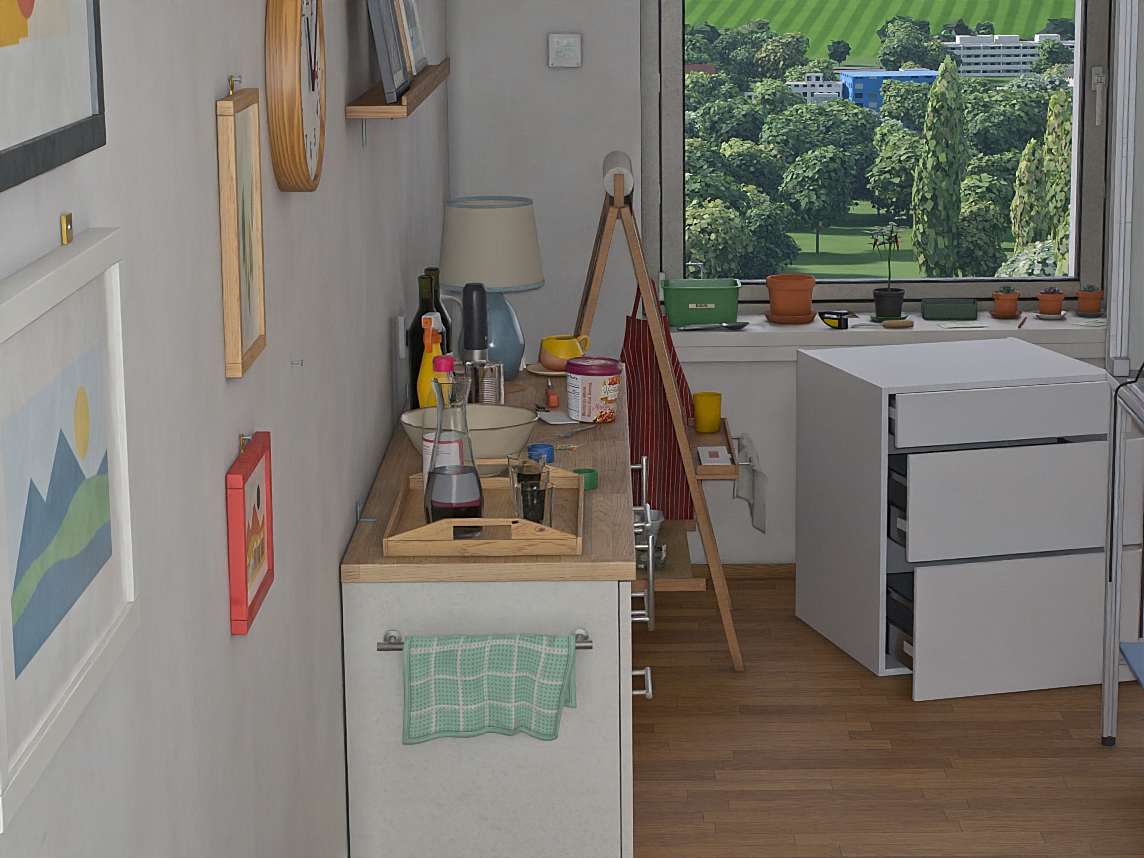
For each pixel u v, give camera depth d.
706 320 7.040
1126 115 5.358
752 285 7.256
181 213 2.511
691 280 7.169
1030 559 5.961
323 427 3.756
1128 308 5.428
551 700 3.921
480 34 6.808
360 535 4.132
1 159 1.649
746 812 5.228
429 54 6.145
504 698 3.927
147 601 2.304
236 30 2.901
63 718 1.820
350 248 4.183
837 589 6.388
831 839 5.069
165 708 2.393
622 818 4.028
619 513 4.263
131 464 2.090
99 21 1.975
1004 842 5.041
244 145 2.859
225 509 2.782
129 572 2.092
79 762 2.002
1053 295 7.066
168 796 2.404
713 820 5.184
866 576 6.190
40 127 1.790
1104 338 6.929
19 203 1.815
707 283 7.170
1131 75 5.332
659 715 5.872
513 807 4.024
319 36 3.408
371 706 3.995
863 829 5.122
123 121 2.212
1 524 1.663
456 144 6.866
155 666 2.342
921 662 5.932
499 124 6.854
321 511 3.719
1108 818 5.167
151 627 2.323
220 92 2.775
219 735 2.723
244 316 2.853
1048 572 5.975
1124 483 6.041
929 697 5.954
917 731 5.734
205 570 2.639
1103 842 5.034
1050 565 5.973
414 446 4.561
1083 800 5.274
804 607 6.631
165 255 2.417
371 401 4.532
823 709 5.902
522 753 4.007
